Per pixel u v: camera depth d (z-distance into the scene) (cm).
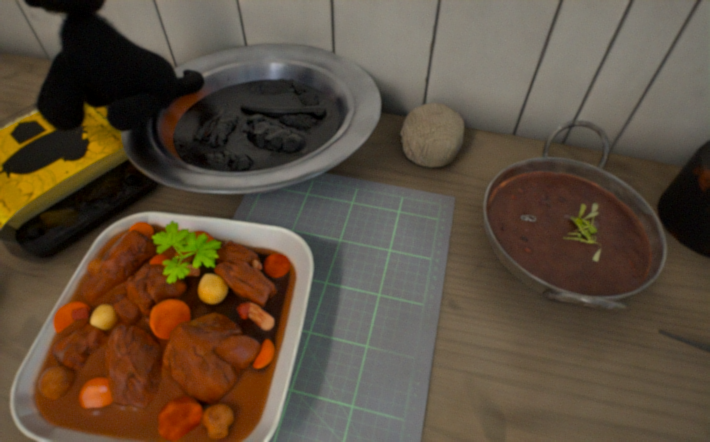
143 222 38.9
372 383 35.0
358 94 45.9
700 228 41.2
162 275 34.9
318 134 45.4
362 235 44.1
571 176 44.9
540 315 38.9
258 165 42.3
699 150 41.3
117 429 30.1
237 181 37.0
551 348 37.0
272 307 36.1
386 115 56.3
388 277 41.1
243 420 30.7
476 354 36.7
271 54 52.6
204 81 48.9
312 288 40.4
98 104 45.5
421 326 38.0
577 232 40.6
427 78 53.5
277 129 44.9
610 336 37.5
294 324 34.2
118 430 30.1
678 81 44.8
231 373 31.6
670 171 49.9
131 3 55.9
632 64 44.9
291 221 45.3
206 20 54.9
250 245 39.8
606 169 50.1
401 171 50.1
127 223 40.0
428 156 47.2
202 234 36.4
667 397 34.2
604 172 43.0
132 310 34.4
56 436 28.9
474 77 51.1
